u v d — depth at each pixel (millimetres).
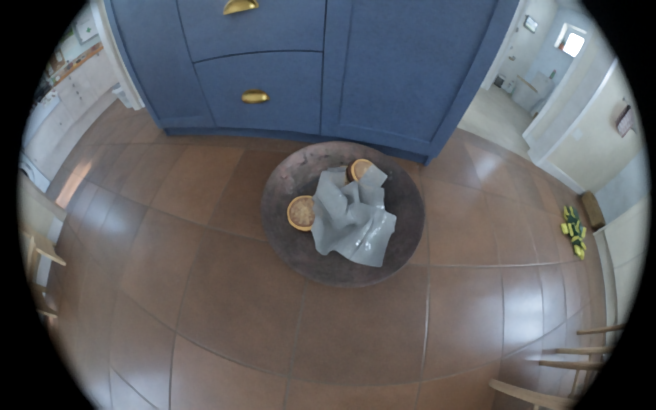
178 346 268
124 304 271
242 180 554
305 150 543
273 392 257
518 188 671
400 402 251
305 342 338
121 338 204
